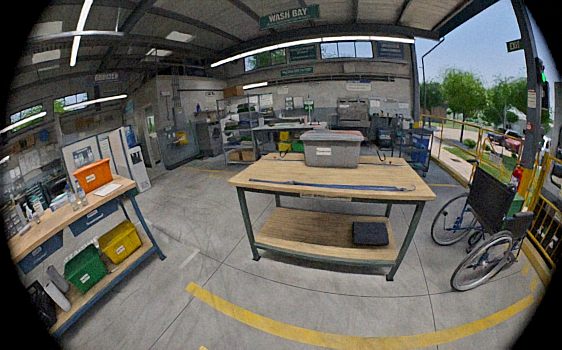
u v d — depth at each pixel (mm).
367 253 1078
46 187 1551
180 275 1137
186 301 902
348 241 1236
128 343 383
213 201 2435
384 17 3215
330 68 4760
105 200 771
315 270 1224
